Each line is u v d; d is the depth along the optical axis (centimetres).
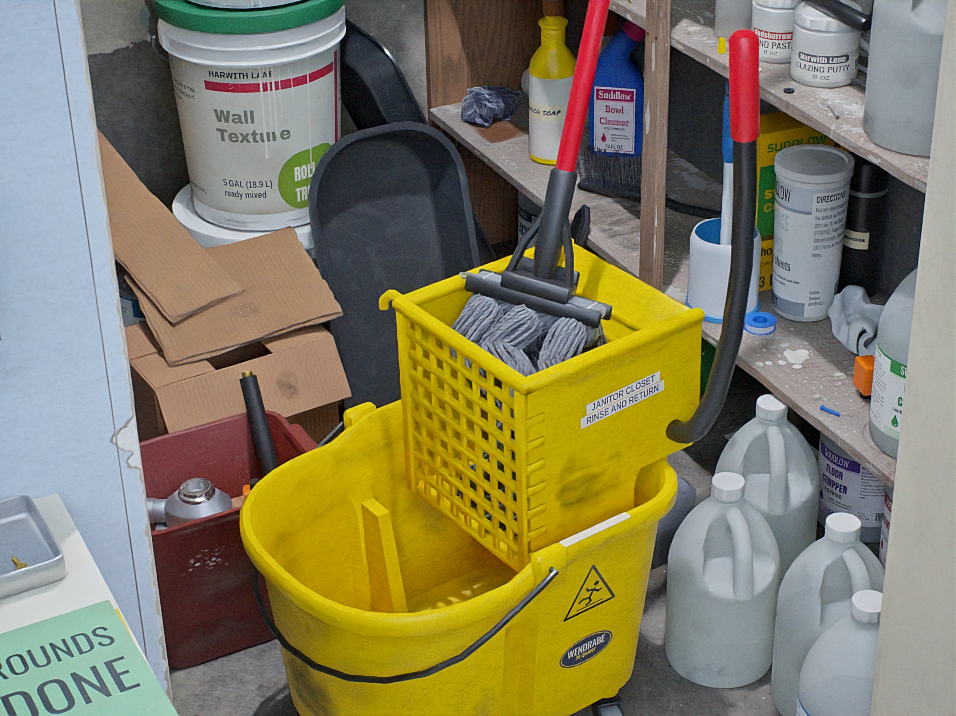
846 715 228.3
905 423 200.3
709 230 287.6
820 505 291.8
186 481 268.5
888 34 226.5
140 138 339.5
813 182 271.5
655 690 260.2
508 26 361.2
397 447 247.5
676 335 224.7
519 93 359.8
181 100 298.9
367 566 248.7
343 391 289.2
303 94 294.6
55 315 145.0
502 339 229.0
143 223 299.6
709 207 320.2
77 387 148.7
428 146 304.1
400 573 245.7
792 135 281.2
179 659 265.0
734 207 215.7
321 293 293.1
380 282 309.7
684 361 227.5
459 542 259.8
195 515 265.6
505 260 238.5
